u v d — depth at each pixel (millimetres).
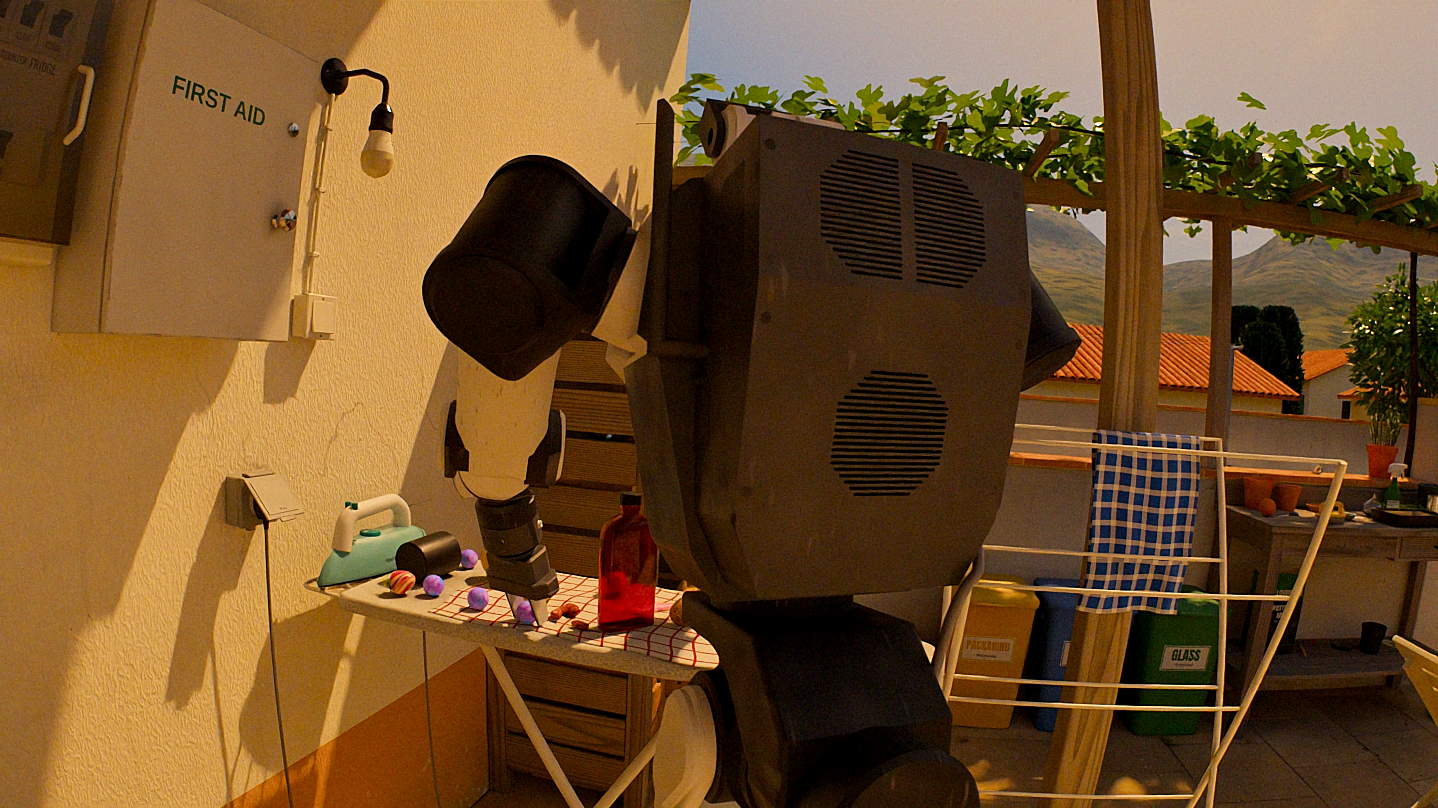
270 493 1059
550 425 703
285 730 1168
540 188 523
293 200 971
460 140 1646
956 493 465
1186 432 5608
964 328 443
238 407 1068
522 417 629
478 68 1677
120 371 837
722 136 608
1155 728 2334
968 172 449
